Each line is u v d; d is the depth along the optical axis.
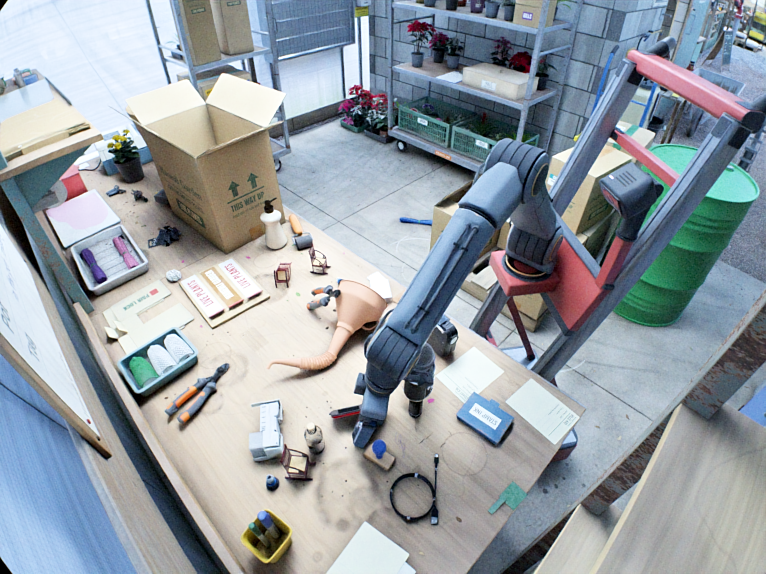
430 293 0.684
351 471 0.866
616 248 0.953
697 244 1.925
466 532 0.777
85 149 0.977
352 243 2.891
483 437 0.924
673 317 2.315
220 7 2.611
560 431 0.932
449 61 3.362
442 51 3.447
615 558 0.304
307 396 0.997
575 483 1.697
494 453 0.897
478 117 3.584
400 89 4.336
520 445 0.910
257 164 1.310
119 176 1.796
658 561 0.300
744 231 3.103
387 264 2.730
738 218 1.817
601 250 2.675
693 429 0.386
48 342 0.620
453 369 1.057
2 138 0.932
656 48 0.999
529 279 1.180
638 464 0.497
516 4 2.481
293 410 0.969
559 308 1.176
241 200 1.329
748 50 9.445
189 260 1.364
